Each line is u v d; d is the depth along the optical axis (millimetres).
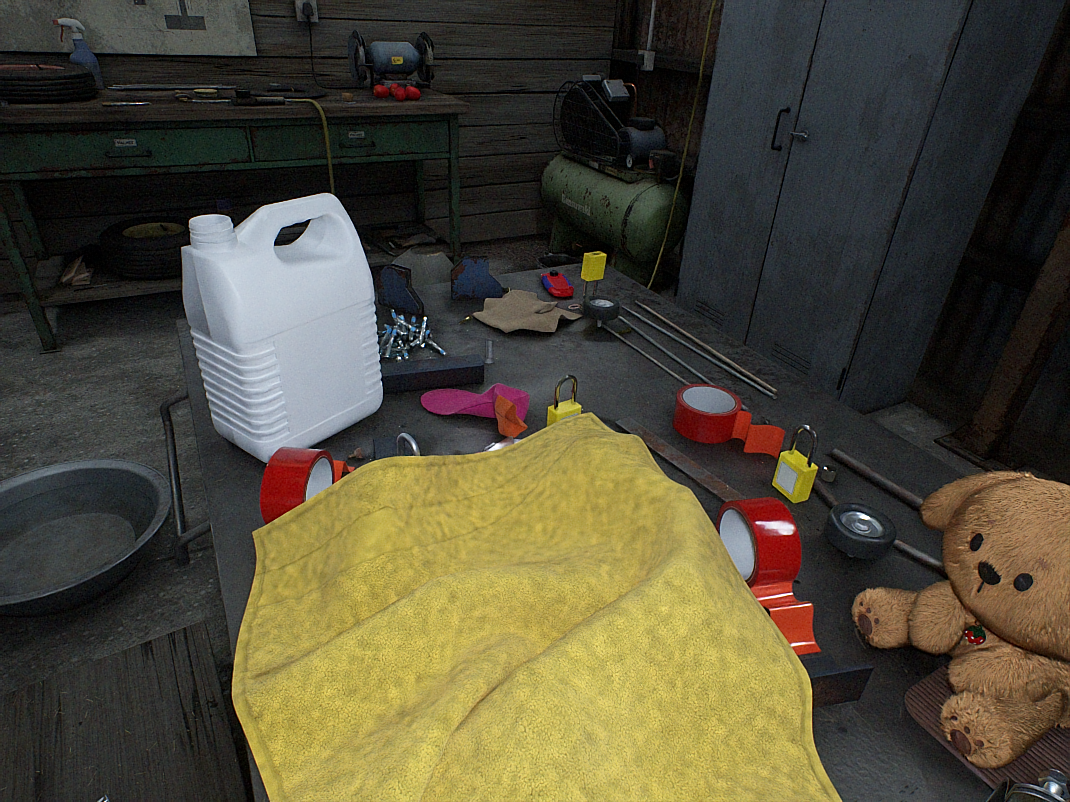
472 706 472
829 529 653
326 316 729
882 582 642
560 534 647
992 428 2168
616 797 430
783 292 2425
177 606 1582
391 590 569
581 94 3289
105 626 1528
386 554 571
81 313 2912
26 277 2463
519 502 682
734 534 653
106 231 2733
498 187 3762
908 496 742
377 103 2738
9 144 2264
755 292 2545
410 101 2828
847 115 2064
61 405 2292
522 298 1138
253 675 518
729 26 2398
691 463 785
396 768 435
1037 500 476
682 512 571
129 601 1590
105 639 1498
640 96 3817
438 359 924
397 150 2852
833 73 2078
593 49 3640
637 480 622
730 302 2675
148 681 1274
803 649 570
